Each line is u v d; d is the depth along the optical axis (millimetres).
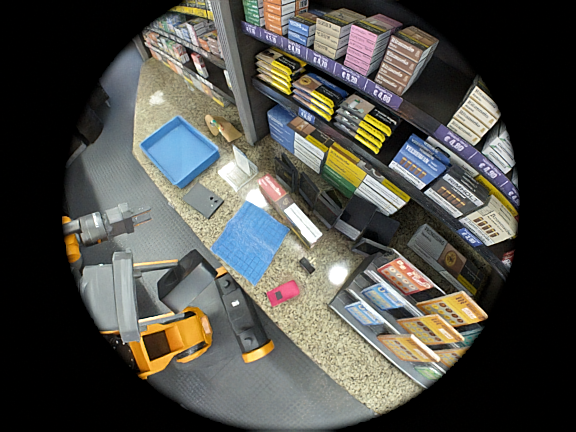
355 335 565
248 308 1154
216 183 767
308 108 525
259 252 654
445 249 618
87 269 205
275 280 629
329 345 555
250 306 1173
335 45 340
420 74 341
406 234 686
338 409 1066
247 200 735
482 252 395
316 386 1131
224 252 661
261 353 1054
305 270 629
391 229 630
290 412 1064
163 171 732
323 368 532
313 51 370
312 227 604
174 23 680
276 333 1261
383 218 632
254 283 623
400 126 511
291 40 387
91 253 1446
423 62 285
